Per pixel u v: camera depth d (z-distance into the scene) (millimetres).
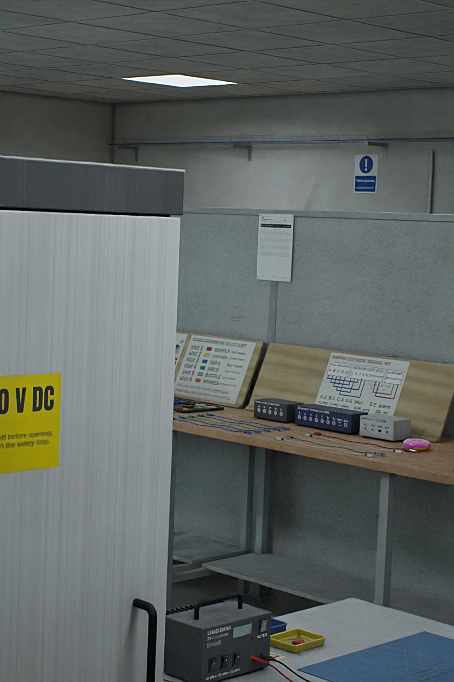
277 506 6208
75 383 1758
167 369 1869
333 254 5928
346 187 9413
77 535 1783
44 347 1718
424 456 5029
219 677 2637
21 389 1698
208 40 7020
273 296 6179
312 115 9609
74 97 10668
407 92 9022
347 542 5924
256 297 6259
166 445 1880
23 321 1691
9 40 7345
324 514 6011
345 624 3063
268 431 5464
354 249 5845
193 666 2615
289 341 6125
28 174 1675
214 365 6335
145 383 1843
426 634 3005
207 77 8807
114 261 1785
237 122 10126
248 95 9884
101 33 6916
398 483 5718
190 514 6614
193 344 6481
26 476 1716
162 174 1830
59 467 1751
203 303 6505
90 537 1798
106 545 1819
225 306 6402
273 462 6217
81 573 1793
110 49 7552
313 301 6017
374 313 5779
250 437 5318
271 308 6190
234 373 6232
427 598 5544
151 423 1857
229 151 10194
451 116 8782
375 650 2876
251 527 6261
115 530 1828
